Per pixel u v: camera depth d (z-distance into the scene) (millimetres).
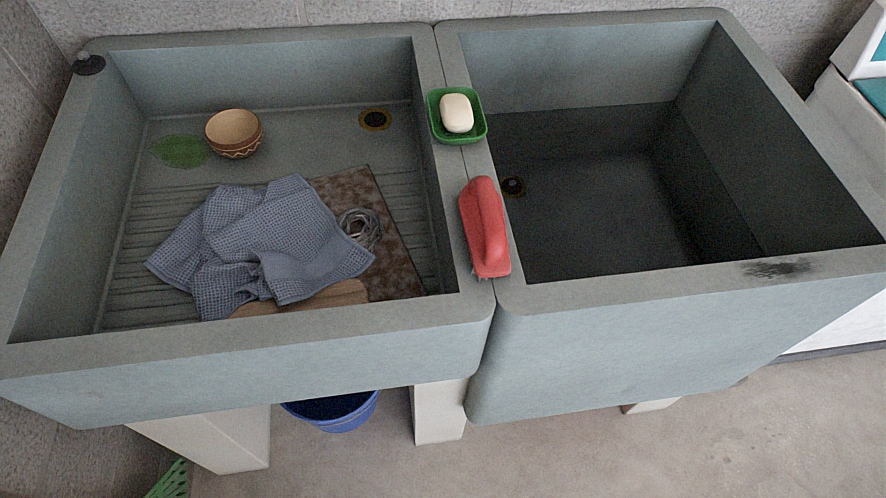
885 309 1276
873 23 1045
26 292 644
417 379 792
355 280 812
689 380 1056
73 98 839
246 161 989
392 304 652
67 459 849
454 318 645
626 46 1076
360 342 642
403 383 798
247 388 715
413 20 1006
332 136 1038
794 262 717
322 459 1378
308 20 974
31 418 776
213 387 693
